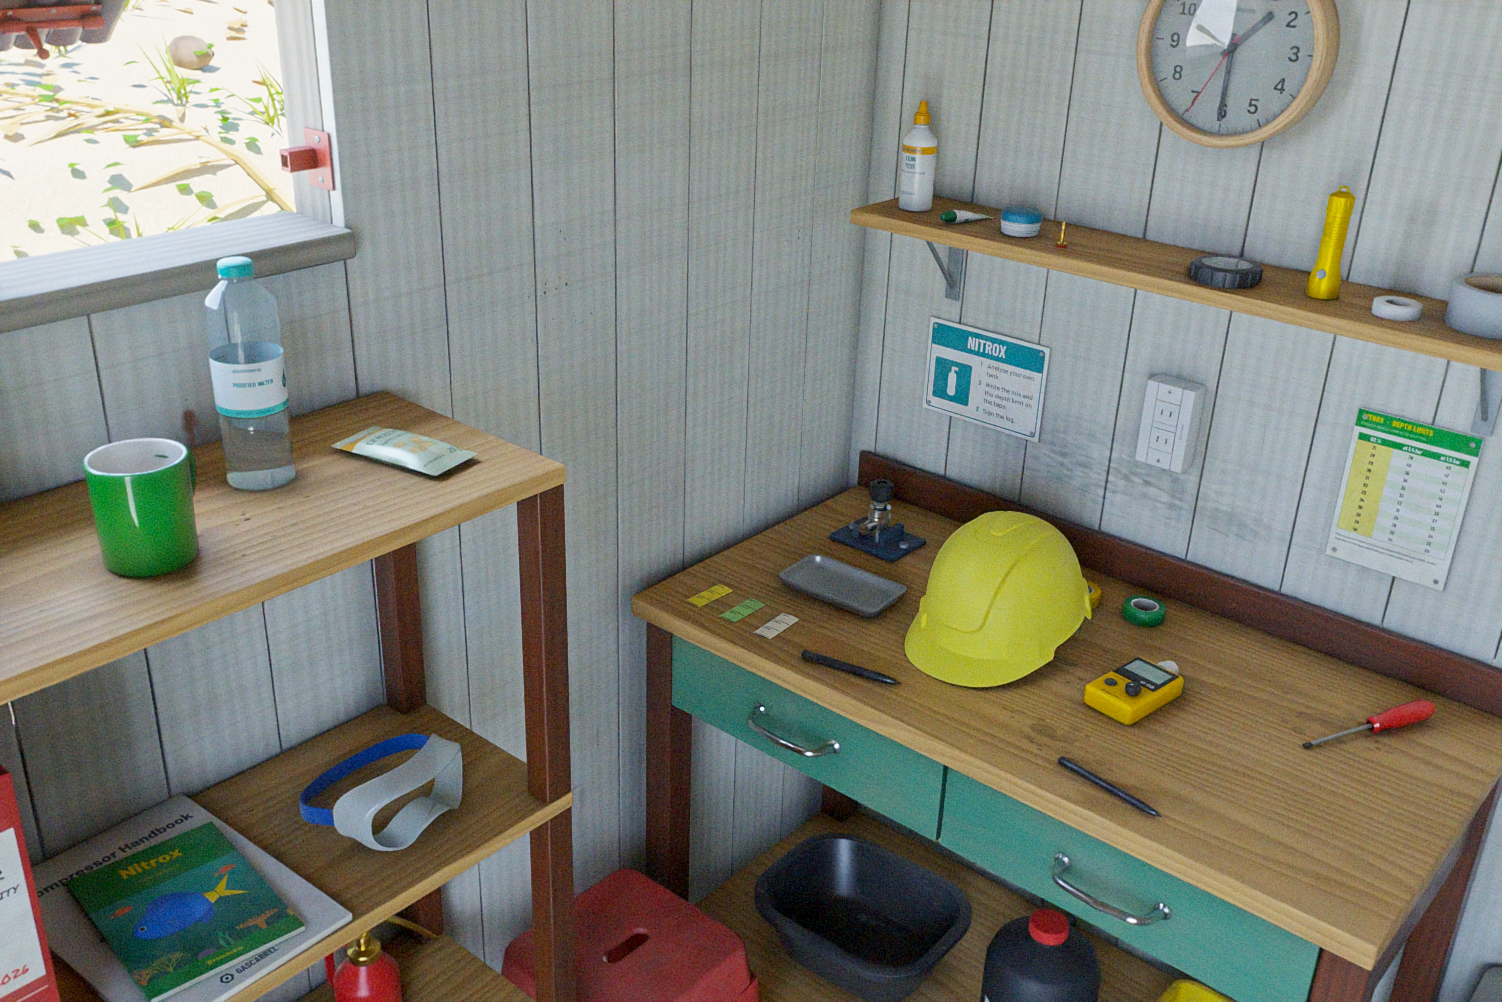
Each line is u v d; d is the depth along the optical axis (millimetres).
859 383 2354
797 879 2368
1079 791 1644
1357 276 1784
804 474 2327
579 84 1710
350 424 1521
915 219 2006
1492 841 1893
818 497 2379
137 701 1500
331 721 1713
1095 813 1608
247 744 1627
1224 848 1560
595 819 2175
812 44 2016
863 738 1844
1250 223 1851
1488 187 1659
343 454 1448
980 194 2098
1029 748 1719
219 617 1182
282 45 1489
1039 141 2011
